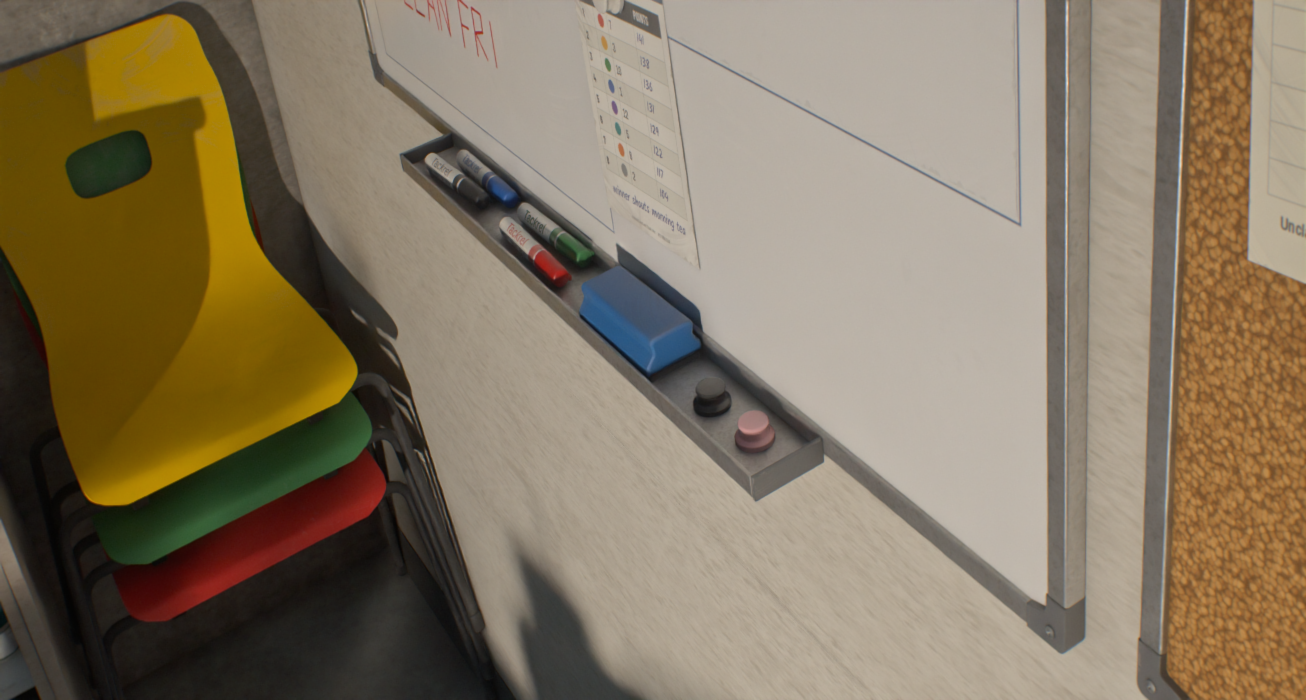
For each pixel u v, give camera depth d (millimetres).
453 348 1880
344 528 2160
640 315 1149
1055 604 834
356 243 2174
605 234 1266
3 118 2099
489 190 1428
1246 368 648
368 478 2101
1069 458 783
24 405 2294
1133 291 717
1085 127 703
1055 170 715
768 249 1011
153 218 2221
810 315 989
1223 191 626
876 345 926
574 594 1756
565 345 1490
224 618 2606
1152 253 672
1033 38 704
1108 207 713
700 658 1438
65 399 2077
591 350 1427
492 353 1732
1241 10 587
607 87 1161
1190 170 639
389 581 2655
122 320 2198
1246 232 622
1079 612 836
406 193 1838
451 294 1806
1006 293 788
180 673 2551
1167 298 672
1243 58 594
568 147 1275
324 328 2108
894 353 910
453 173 1454
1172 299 669
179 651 2581
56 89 2135
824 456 1064
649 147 1128
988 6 725
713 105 1014
